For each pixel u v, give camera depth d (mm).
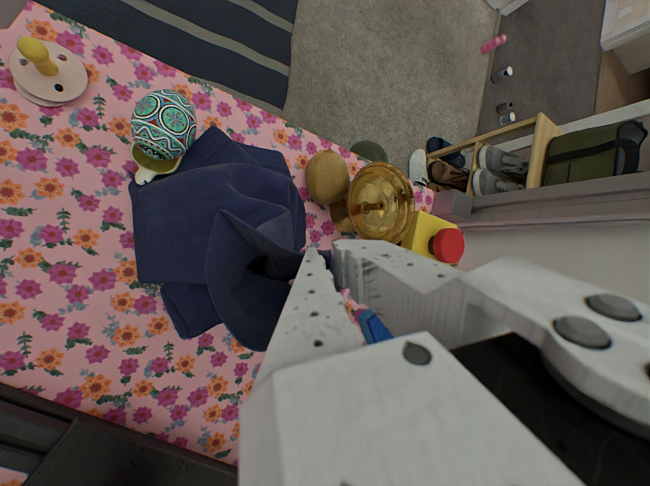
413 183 380
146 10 844
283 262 141
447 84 1483
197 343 257
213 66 935
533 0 1858
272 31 1024
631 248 267
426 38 1404
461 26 1526
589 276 289
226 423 271
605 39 2317
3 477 199
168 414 247
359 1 1212
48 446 188
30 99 200
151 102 197
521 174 1163
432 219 322
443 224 331
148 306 239
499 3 1604
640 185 243
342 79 1179
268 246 114
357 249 96
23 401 195
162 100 200
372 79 1252
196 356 257
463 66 1540
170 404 248
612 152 802
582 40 2199
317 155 277
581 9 2182
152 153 207
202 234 217
